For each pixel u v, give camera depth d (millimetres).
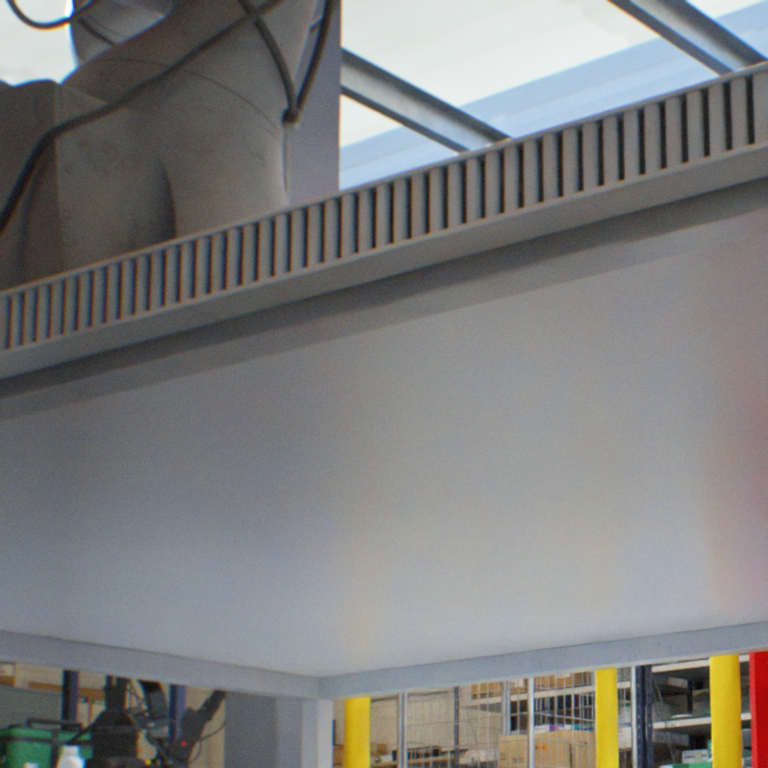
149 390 1309
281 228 1046
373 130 7006
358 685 2676
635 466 1555
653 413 1399
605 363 1275
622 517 1742
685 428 1443
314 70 1407
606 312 1171
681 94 913
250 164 1334
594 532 1803
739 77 896
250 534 1772
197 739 4564
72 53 1930
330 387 1313
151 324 1105
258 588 2038
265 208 1332
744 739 5631
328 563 1915
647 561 1948
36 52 6300
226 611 2172
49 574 1933
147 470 1526
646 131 921
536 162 957
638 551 1897
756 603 2211
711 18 6176
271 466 1524
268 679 2631
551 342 1227
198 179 1295
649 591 2117
